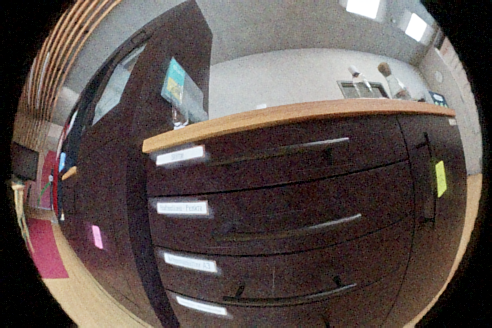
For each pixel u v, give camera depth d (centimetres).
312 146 17.0
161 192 25.4
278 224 20.0
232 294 18.6
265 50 196.3
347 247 16.6
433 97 81.6
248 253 19.9
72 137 69.8
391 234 14.6
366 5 63.5
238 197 22.1
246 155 18.6
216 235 17.3
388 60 147.0
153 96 38.9
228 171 23.3
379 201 16.8
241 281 19.0
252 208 21.3
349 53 167.9
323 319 13.3
